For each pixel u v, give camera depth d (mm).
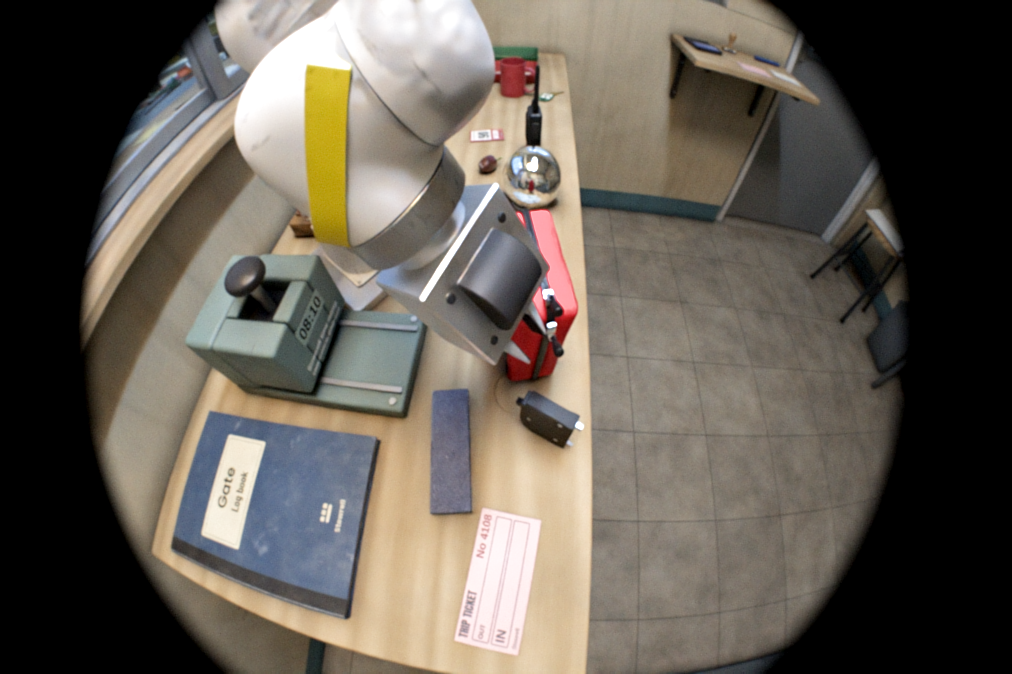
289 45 101
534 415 394
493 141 818
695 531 997
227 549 347
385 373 462
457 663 309
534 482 413
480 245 193
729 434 1158
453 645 319
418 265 187
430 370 496
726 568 922
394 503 402
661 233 1711
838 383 1226
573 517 389
